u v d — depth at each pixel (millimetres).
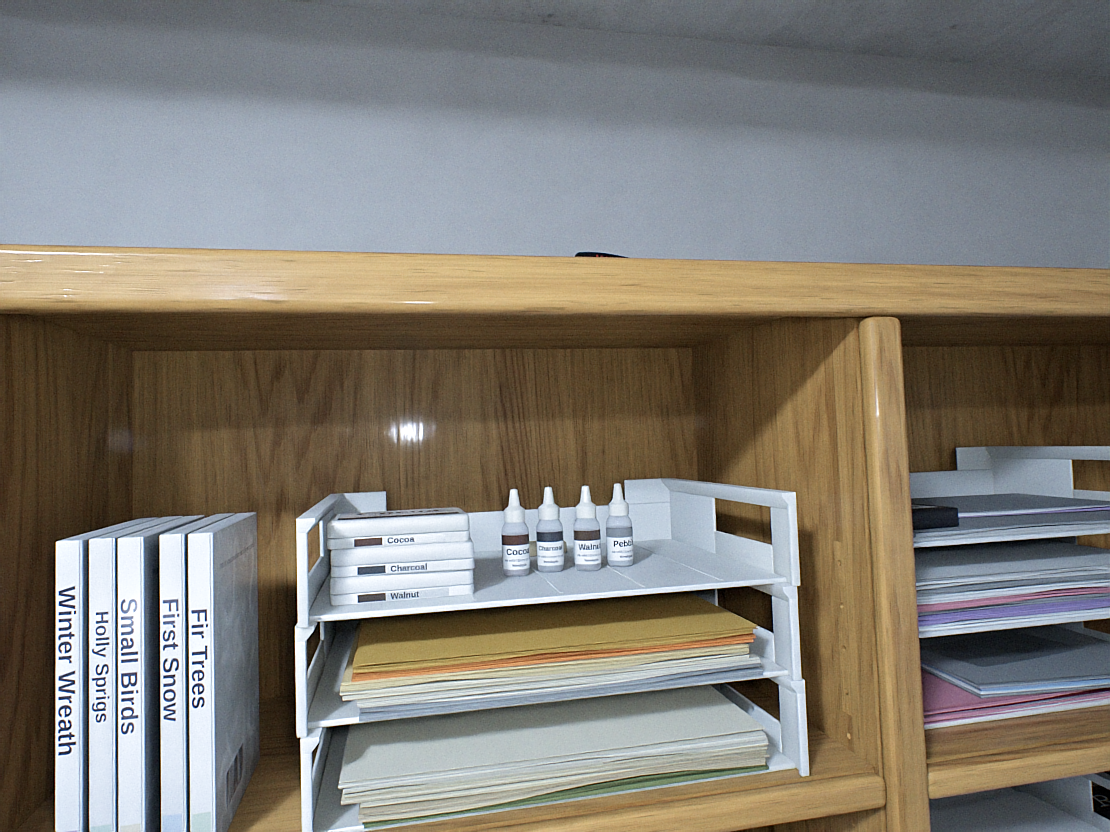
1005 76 938
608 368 775
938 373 862
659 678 483
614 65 823
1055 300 529
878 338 498
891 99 899
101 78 708
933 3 793
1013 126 936
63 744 403
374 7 766
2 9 693
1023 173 935
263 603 688
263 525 692
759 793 472
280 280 415
